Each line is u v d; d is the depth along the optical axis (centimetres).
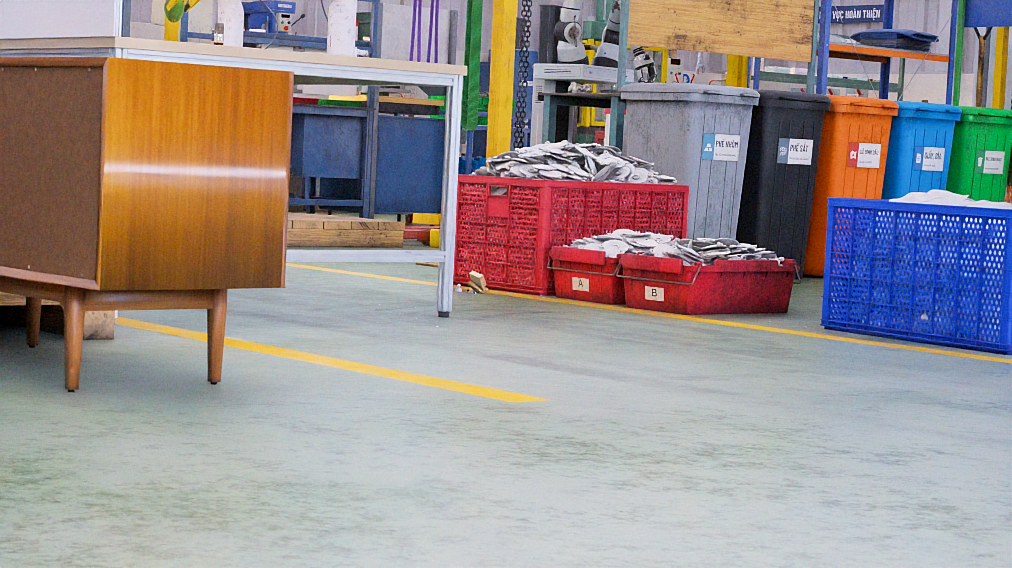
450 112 652.4
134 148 409.1
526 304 730.5
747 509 320.4
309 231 1059.8
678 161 922.5
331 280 808.0
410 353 537.2
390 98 1368.8
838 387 504.8
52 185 420.4
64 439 358.6
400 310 676.6
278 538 278.7
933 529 310.5
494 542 283.3
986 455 395.3
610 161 808.0
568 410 433.5
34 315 505.4
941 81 1766.8
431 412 419.4
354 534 284.2
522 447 375.9
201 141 420.1
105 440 359.8
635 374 512.1
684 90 913.5
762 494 335.6
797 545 292.0
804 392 489.9
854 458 382.5
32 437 359.1
